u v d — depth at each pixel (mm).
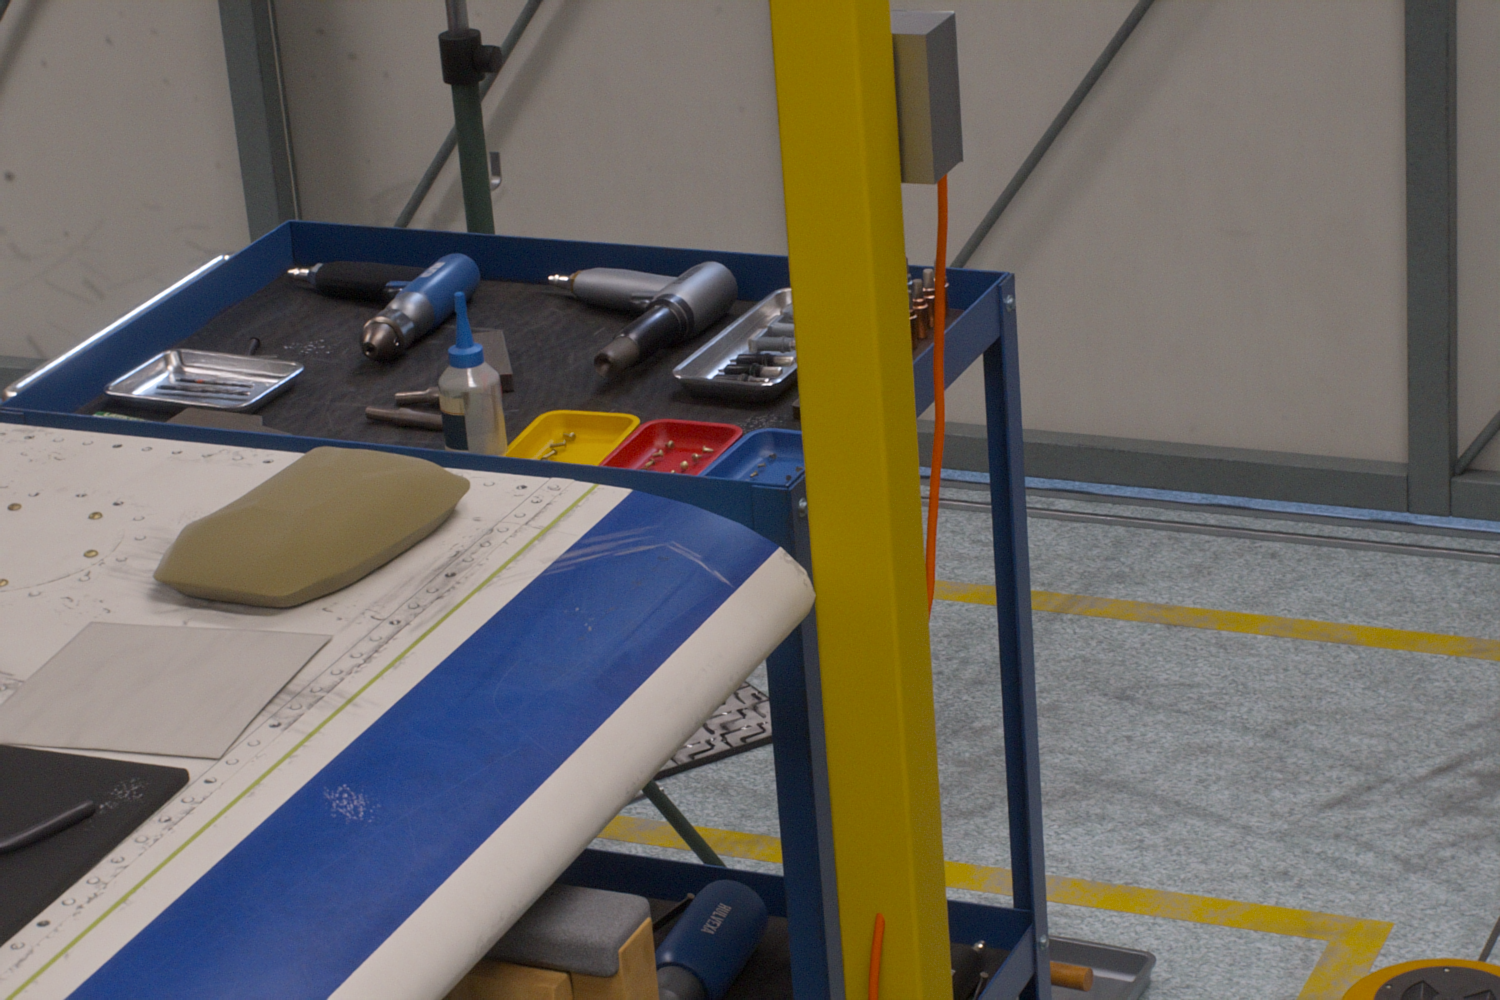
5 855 2120
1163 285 4489
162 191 4942
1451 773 3894
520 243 3148
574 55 4686
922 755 2608
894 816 2601
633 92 4674
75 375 2958
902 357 2501
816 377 2487
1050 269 4540
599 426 2821
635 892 3371
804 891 2738
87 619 2436
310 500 2475
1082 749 4006
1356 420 4458
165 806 2182
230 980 2022
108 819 2151
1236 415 4518
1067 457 4588
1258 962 3573
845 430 2494
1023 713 3104
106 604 2456
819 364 2482
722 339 2950
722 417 2845
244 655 2356
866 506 2511
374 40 4794
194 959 2032
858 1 2373
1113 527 4538
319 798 2188
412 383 2960
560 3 4665
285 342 3068
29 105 4973
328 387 2966
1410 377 4365
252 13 4729
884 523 2510
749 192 4664
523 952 2276
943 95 2466
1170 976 3561
